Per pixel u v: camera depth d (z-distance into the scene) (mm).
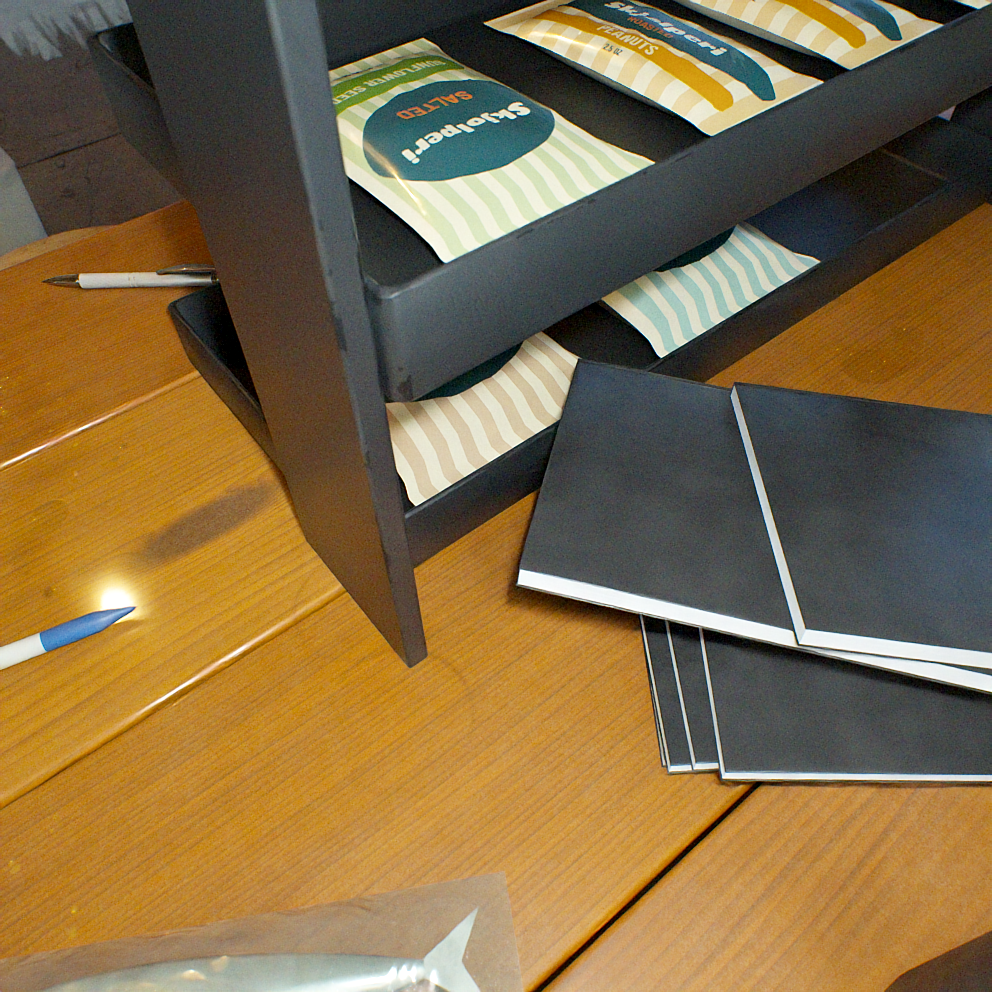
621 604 315
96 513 463
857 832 348
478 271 249
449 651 404
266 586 430
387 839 349
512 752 372
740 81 366
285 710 386
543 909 331
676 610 310
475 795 360
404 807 357
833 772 327
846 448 385
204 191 271
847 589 309
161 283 585
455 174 315
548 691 390
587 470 366
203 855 346
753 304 494
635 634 408
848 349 537
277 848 347
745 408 403
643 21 394
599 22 400
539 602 421
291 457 370
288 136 194
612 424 397
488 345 274
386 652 404
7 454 492
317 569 436
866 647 296
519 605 420
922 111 366
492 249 248
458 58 419
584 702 386
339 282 225
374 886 337
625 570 318
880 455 383
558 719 381
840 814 353
